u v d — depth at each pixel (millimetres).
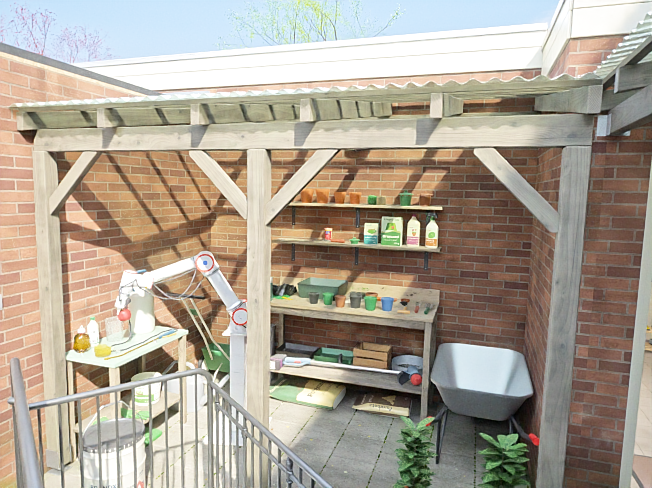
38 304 2685
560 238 1781
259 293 2220
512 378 3277
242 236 4275
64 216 2819
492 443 2289
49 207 2614
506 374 3337
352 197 3749
